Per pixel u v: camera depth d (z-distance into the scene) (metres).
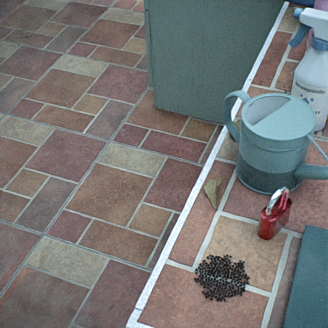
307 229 0.738
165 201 1.631
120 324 1.332
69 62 2.216
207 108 1.872
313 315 0.642
